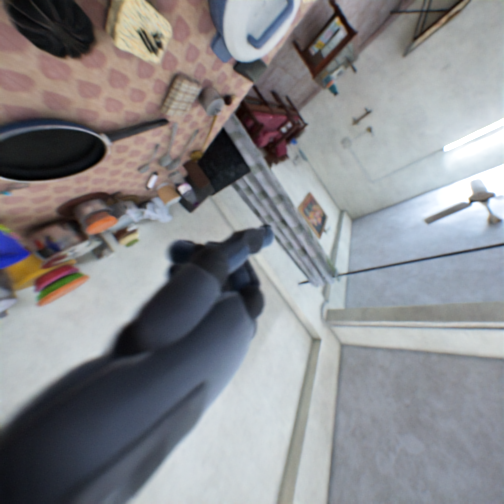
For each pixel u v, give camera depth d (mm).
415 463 1029
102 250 840
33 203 501
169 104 474
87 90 334
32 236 586
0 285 623
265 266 1675
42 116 326
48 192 500
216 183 1266
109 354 59
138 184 793
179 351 62
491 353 1186
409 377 1350
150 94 426
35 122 312
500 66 2382
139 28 268
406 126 3084
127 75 356
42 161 403
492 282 1545
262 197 1542
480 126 2681
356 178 3815
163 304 68
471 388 1135
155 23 273
